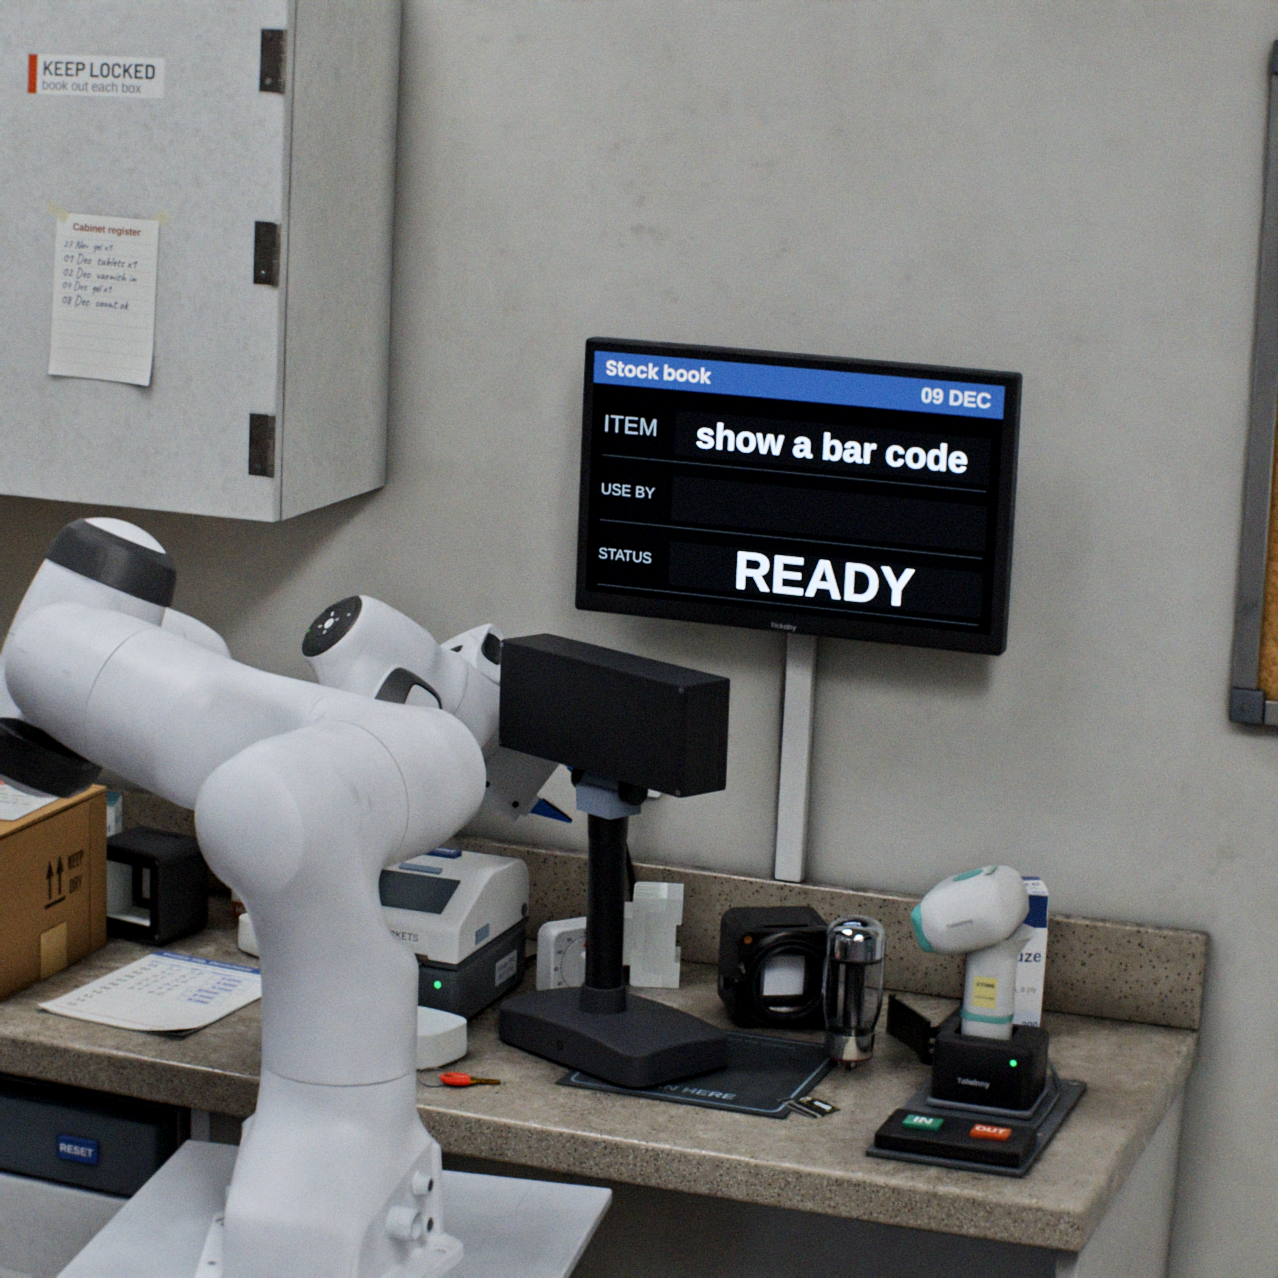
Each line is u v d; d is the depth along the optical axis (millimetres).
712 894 3150
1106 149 2922
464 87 3116
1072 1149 2700
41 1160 2899
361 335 3119
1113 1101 2818
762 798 3138
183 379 2989
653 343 3023
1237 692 2944
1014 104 2943
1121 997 3031
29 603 2532
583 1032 2833
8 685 2443
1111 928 3023
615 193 3084
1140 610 2985
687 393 3017
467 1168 3312
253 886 2250
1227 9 2864
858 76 2987
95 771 2547
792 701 3092
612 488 3057
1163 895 3022
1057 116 2932
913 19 2961
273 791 2231
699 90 3039
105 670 2386
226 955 3127
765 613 3029
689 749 2738
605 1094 2795
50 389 3037
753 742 3131
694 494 3031
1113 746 3015
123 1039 2874
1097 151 2926
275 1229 2281
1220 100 2880
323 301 3031
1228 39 2868
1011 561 2962
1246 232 2893
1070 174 2937
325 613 2909
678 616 3058
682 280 3077
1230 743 2977
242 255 2949
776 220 3037
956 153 2969
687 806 3165
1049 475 2992
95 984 3014
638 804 2820
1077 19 2910
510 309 3139
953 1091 2766
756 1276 3226
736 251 3054
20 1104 2896
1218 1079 3034
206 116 2937
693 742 2740
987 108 2952
